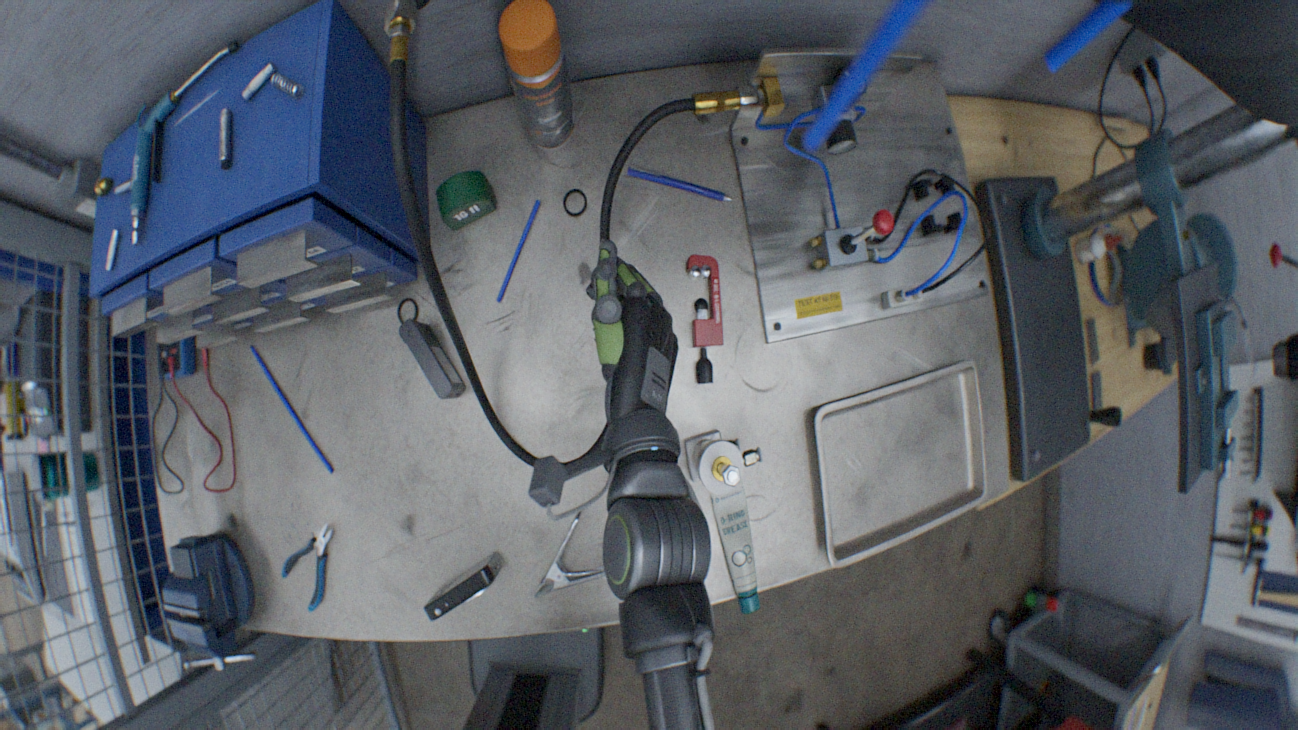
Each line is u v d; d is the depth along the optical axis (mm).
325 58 339
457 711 1398
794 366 588
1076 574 1199
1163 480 781
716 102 483
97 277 327
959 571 1425
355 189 396
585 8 488
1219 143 197
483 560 561
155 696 458
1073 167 719
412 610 565
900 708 1385
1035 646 1066
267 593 563
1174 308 297
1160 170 320
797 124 563
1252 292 380
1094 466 1151
